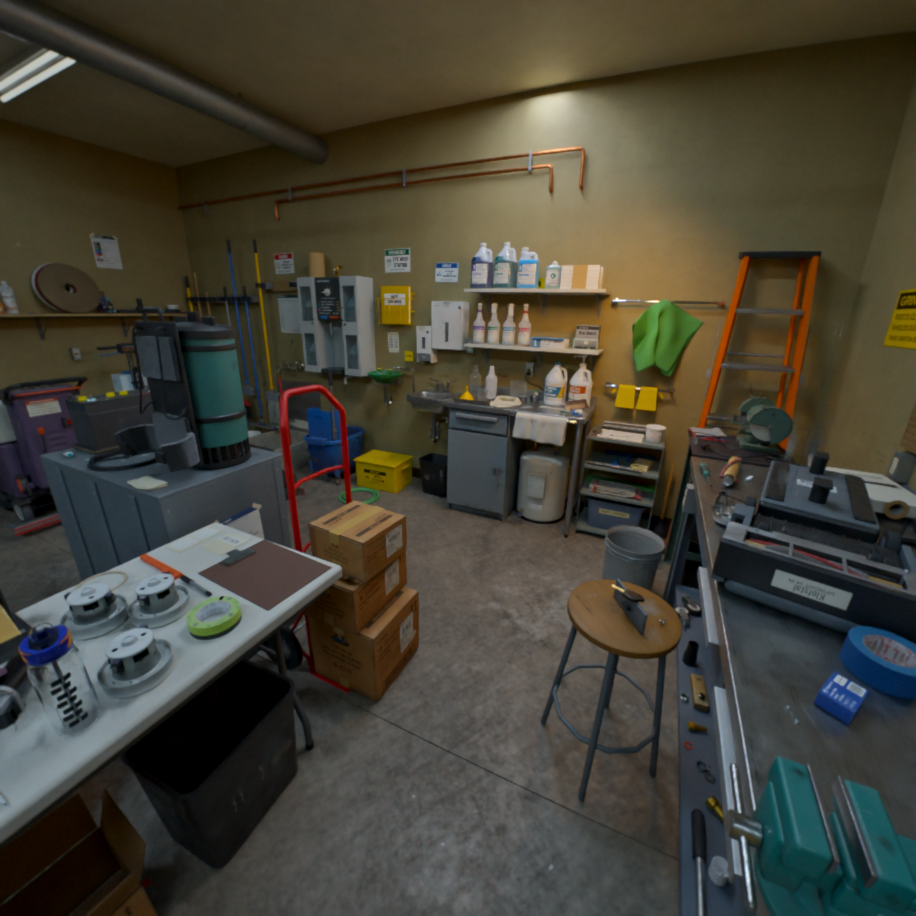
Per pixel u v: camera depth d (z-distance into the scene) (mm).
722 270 2443
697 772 1197
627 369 2840
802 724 627
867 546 931
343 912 1024
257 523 1737
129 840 933
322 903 1039
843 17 1781
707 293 2511
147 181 3888
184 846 1124
